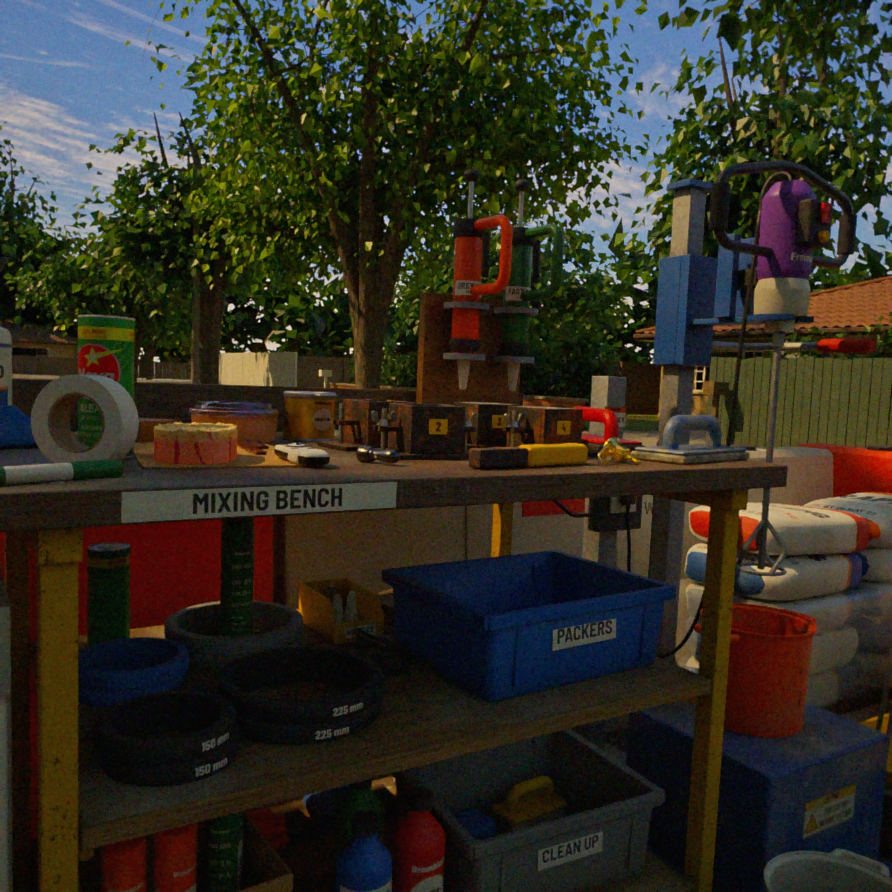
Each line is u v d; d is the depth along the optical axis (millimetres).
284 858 1382
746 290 1691
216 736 950
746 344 1853
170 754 914
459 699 1198
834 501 2417
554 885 1282
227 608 1302
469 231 1634
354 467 1026
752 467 1257
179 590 1669
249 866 1210
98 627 1306
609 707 1206
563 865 1285
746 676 1568
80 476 813
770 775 1418
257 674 1200
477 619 1163
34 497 730
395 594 1397
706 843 1354
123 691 1120
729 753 1497
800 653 1564
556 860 1272
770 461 1616
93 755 981
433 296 1706
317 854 1398
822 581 2047
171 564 1660
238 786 922
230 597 1299
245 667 1179
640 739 1677
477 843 1191
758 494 2643
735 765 1473
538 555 1591
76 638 801
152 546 1639
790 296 1544
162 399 1476
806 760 1481
